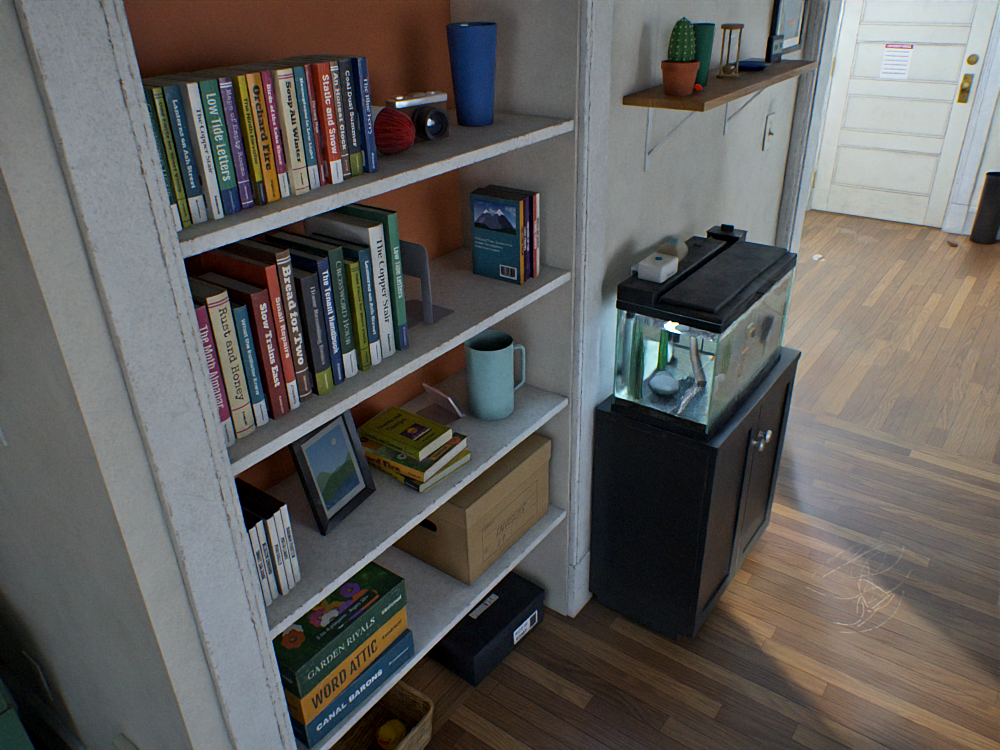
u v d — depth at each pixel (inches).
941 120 200.14
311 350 49.76
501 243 67.06
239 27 51.64
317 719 58.59
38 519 48.41
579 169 66.08
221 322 43.62
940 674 82.23
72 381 35.55
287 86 42.86
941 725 76.86
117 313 35.60
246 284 46.48
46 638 60.98
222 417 45.24
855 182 218.52
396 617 64.00
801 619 89.51
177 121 38.61
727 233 85.61
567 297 72.00
